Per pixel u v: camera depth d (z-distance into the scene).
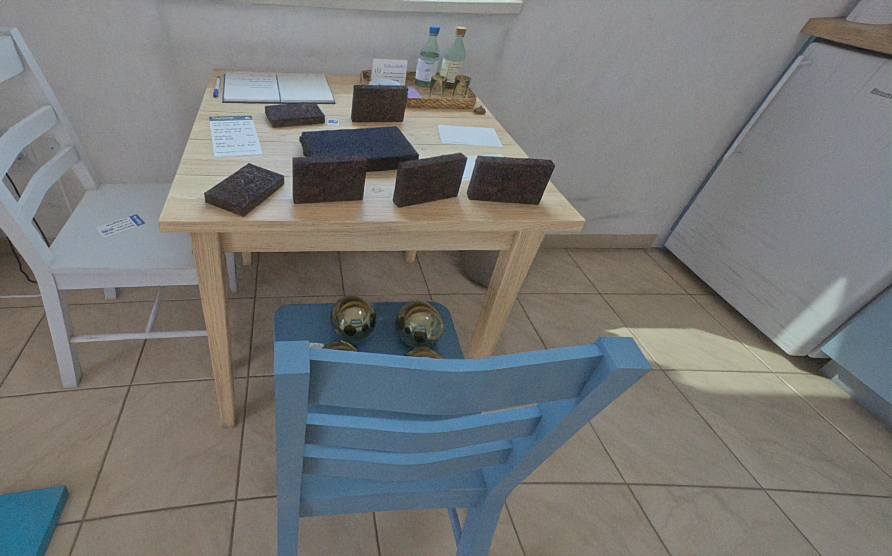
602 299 1.838
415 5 1.397
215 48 1.444
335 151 1.007
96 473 1.220
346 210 0.890
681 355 1.654
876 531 1.295
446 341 1.021
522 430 0.630
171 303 1.667
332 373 0.477
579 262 2.009
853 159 1.486
